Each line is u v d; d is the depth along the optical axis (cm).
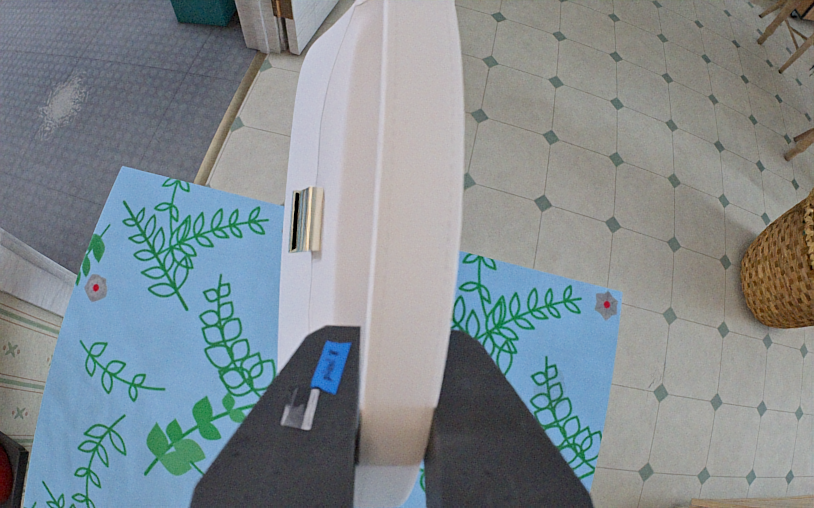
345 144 18.2
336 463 9.9
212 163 132.1
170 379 44.5
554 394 46.8
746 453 112.5
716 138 150.7
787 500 85.7
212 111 138.1
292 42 140.6
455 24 11.3
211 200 51.3
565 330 49.2
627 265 130.7
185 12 144.9
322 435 10.5
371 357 10.7
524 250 130.0
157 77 141.5
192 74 142.5
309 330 19.1
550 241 131.4
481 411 11.4
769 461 111.5
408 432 11.7
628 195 138.6
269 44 143.5
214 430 43.2
